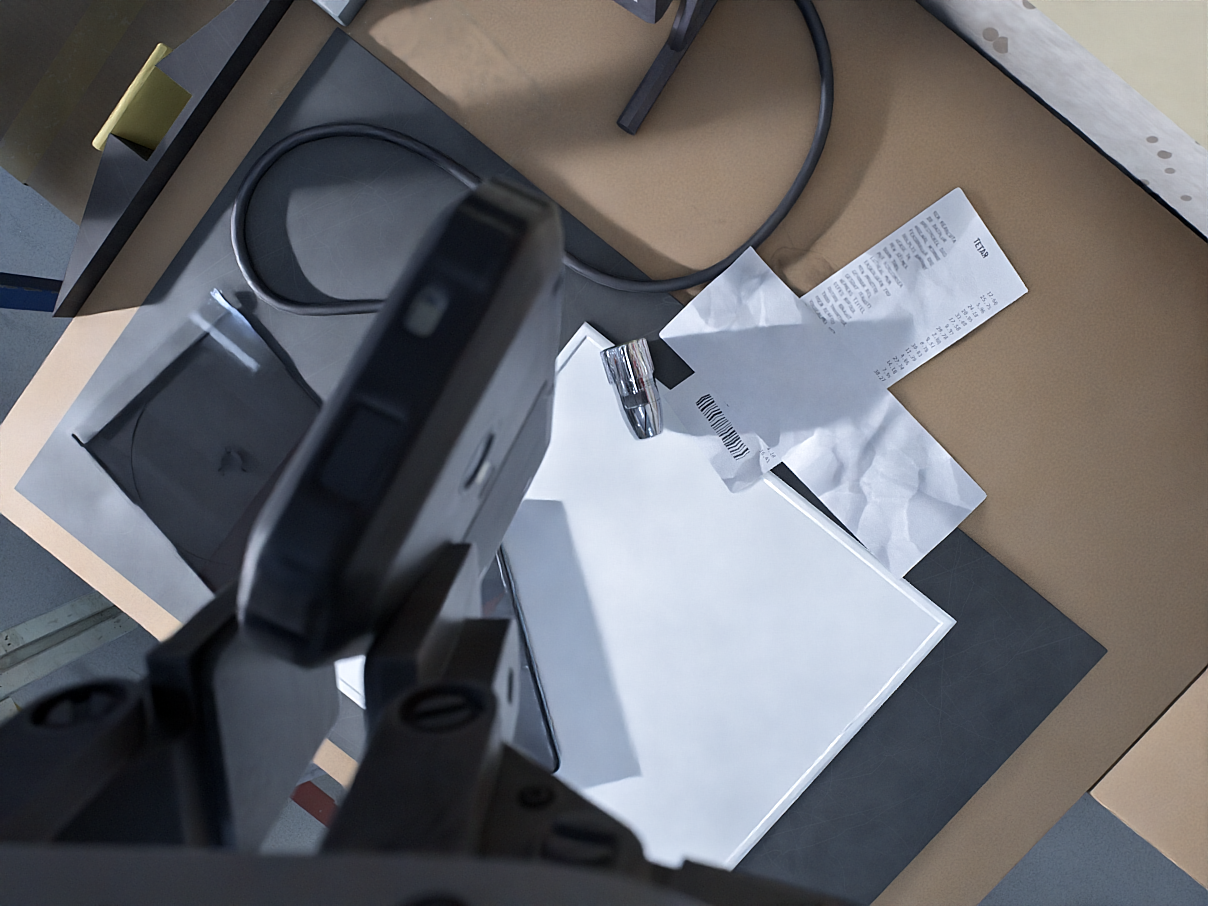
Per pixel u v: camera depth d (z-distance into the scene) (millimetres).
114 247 464
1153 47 323
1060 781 467
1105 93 393
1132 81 348
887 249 442
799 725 469
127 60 869
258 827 105
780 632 465
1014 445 450
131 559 485
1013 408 448
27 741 80
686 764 476
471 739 80
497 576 461
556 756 470
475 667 105
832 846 477
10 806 71
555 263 100
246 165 457
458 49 446
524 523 467
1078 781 467
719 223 447
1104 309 439
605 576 467
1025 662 459
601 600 469
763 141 441
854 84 435
